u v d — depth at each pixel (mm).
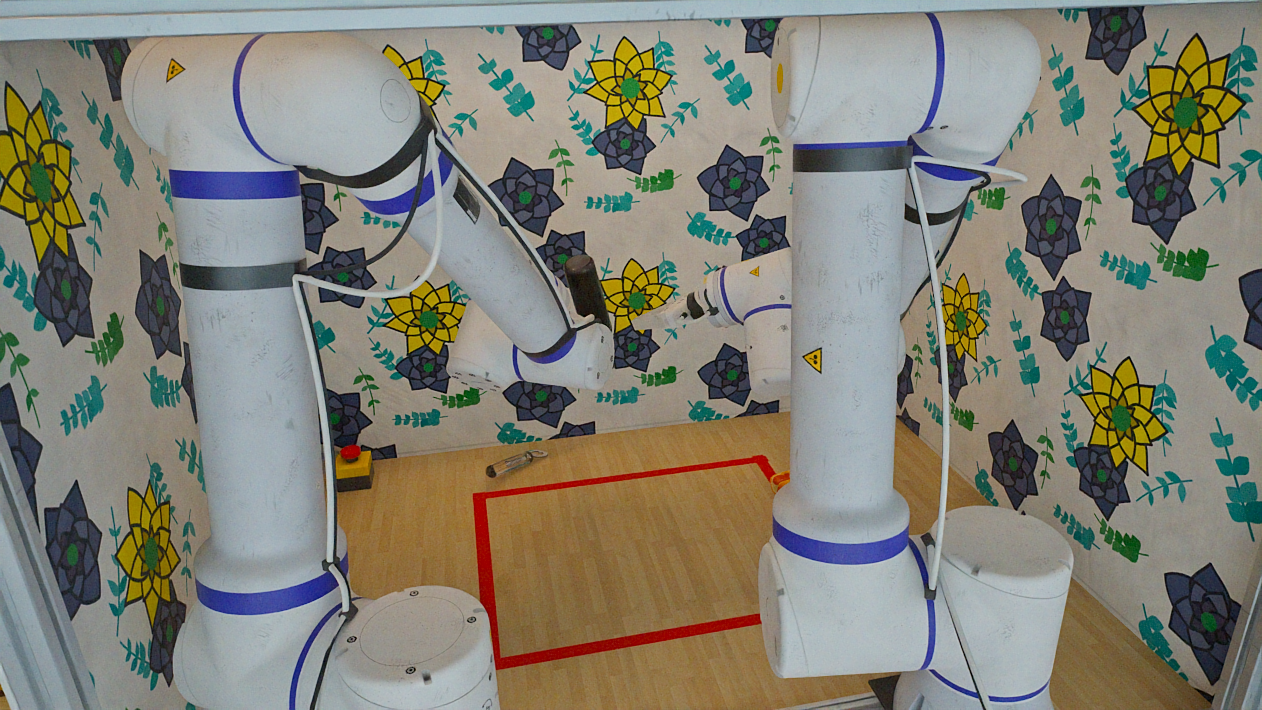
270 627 884
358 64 729
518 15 596
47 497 795
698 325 1896
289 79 721
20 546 674
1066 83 1312
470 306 1301
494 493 1716
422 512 1658
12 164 795
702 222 1808
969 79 822
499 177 1687
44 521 786
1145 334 1206
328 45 729
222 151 778
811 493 945
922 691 1060
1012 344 1515
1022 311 1477
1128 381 1248
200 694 924
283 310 841
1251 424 1051
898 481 1717
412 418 1839
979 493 1667
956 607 952
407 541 1568
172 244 1188
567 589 1425
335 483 889
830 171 848
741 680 1222
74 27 545
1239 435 1070
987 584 944
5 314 757
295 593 888
